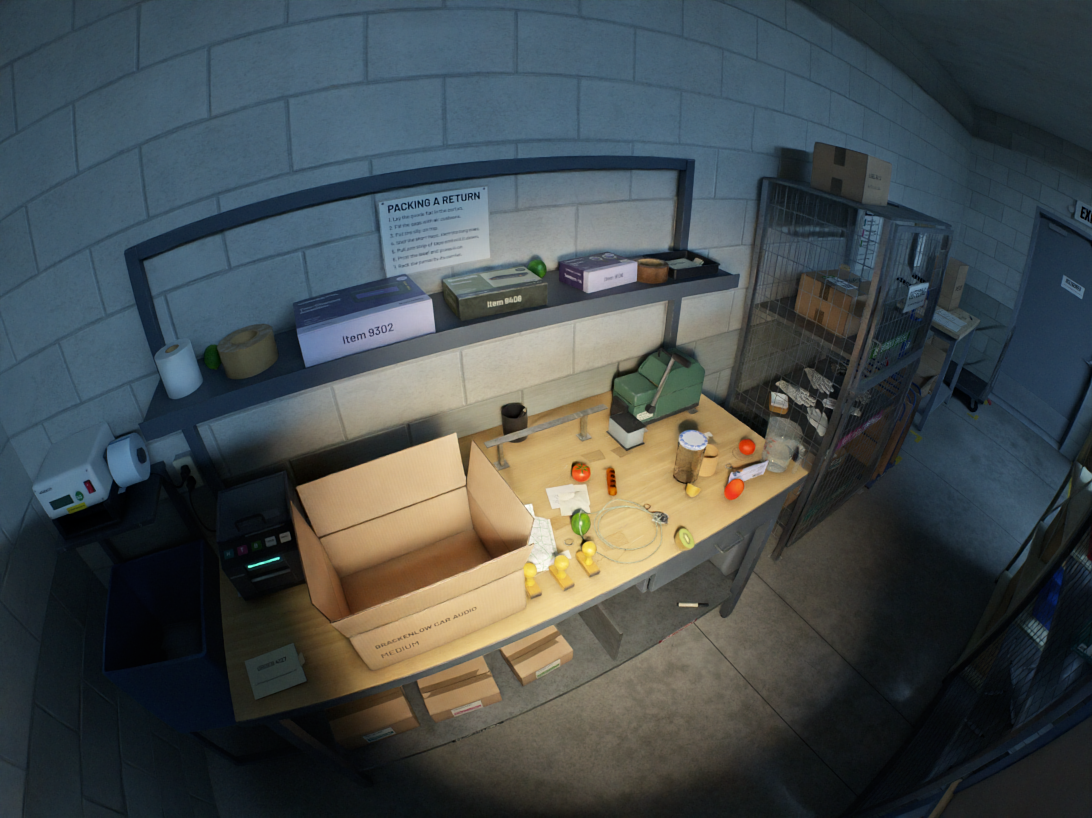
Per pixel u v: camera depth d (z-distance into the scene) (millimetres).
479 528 1196
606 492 1395
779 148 1663
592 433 1630
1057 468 2559
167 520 1142
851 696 1514
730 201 1681
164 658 1100
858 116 1809
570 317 1213
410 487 1093
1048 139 1952
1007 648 1007
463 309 1115
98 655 822
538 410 1729
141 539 1103
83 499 733
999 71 1440
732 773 1327
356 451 1426
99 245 703
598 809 1252
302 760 1289
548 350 1616
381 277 1203
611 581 1131
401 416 1452
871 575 2057
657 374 1617
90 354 800
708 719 1545
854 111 1776
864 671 1604
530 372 1625
